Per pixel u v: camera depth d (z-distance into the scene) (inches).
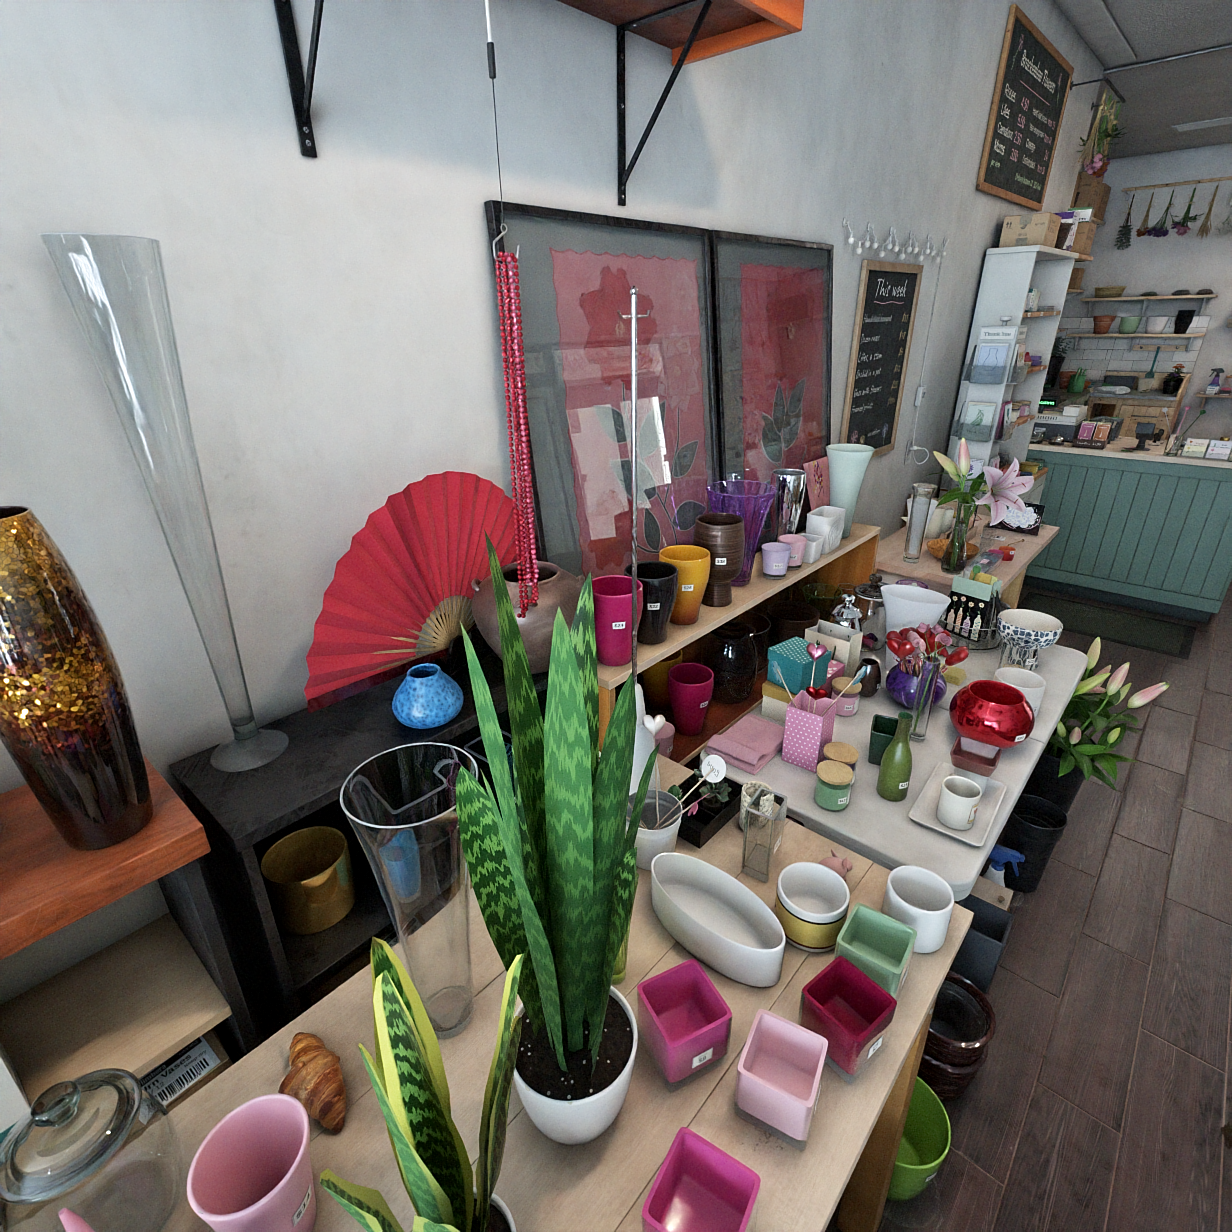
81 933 40.76
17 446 33.44
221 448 40.06
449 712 44.42
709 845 51.78
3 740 29.10
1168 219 252.14
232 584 42.53
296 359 41.87
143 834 33.14
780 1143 33.47
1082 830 94.63
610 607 53.86
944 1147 54.26
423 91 43.47
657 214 61.90
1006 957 76.36
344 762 41.97
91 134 32.58
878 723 62.74
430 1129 23.92
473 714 46.80
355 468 46.55
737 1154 33.05
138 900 42.69
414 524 45.77
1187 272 253.09
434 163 45.18
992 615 81.01
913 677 67.87
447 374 49.97
